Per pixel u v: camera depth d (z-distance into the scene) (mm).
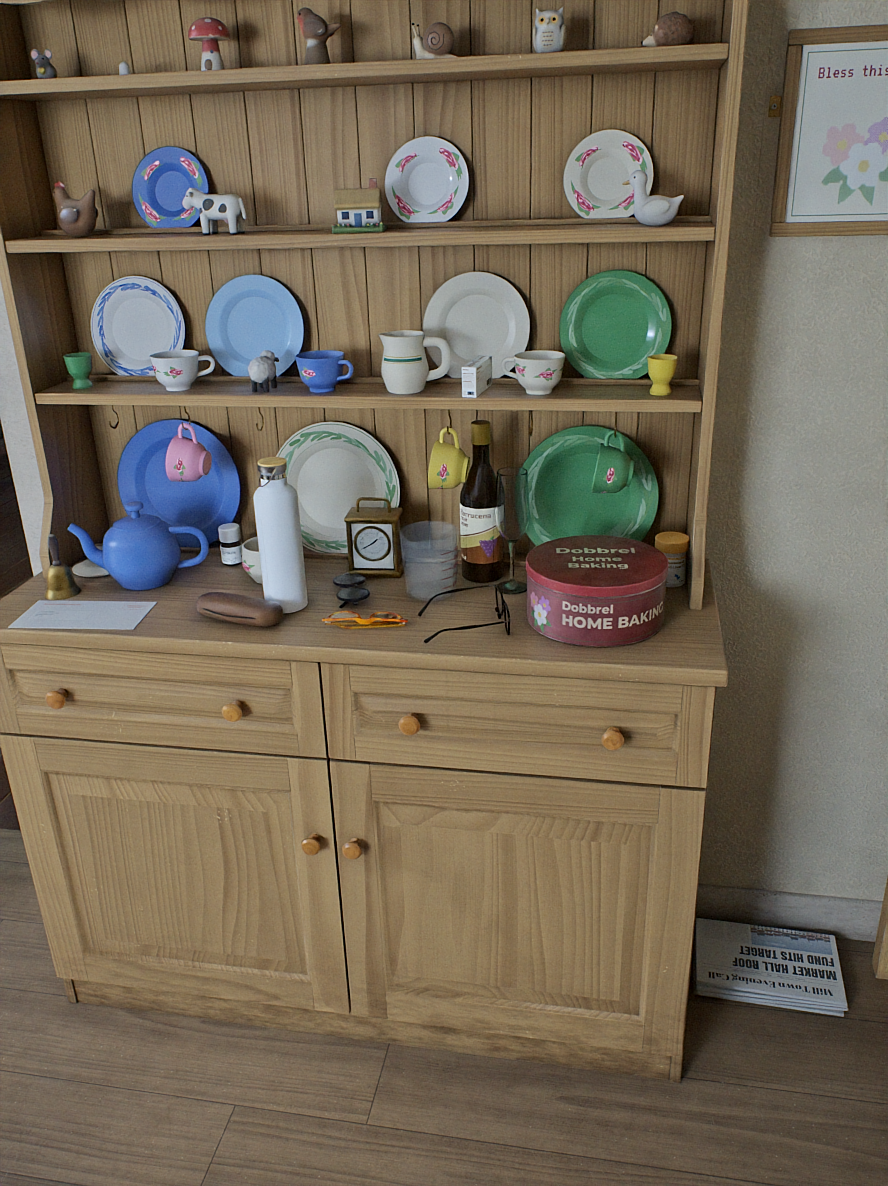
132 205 1777
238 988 1909
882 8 1485
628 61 1396
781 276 1658
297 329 1785
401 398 1652
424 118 1631
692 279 1653
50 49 1697
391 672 1562
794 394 1729
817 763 2006
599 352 1707
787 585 1869
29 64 1713
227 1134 1756
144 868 1830
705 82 1536
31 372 1764
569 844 1632
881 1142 1703
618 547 1636
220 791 1732
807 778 2023
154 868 1825
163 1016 2005
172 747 1708
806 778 2024
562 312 1692
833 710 1953
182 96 1687
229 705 1612
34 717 1733
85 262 1836
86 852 1841
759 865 2128
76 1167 1707
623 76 1554
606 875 1643
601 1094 1808
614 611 1505
